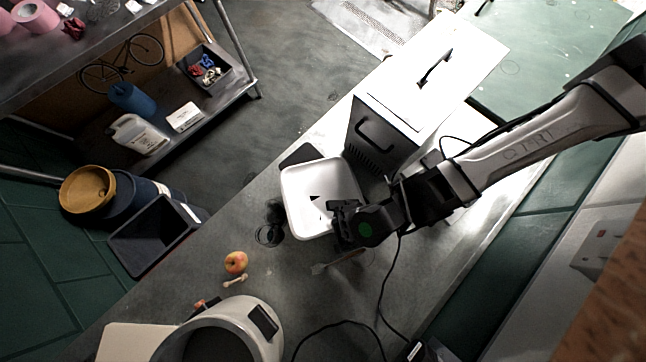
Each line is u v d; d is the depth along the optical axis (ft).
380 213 0.901
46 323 2.190
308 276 1.830
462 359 1.100
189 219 3.767
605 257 0.792
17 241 2.560
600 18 2.523
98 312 2.646
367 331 1.718
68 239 3.080
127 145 4.071
